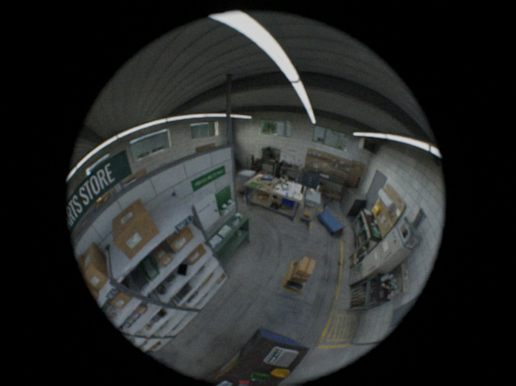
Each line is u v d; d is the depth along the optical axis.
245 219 2.156
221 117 4.642
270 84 1.008
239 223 2.067
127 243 0.358
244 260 2.316
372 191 2.589
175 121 2.829
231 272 2.056
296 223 3.267
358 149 3.095
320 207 3.901
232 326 1.086
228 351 0.580
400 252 0.549
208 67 0.598
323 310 1.208
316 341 0.626
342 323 0.774
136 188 0.606
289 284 1.730
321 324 0.947
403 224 0.657
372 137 2.411
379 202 1.995
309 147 4.302
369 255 1.331
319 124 3.525
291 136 4.441
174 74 0.494
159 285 0.685
